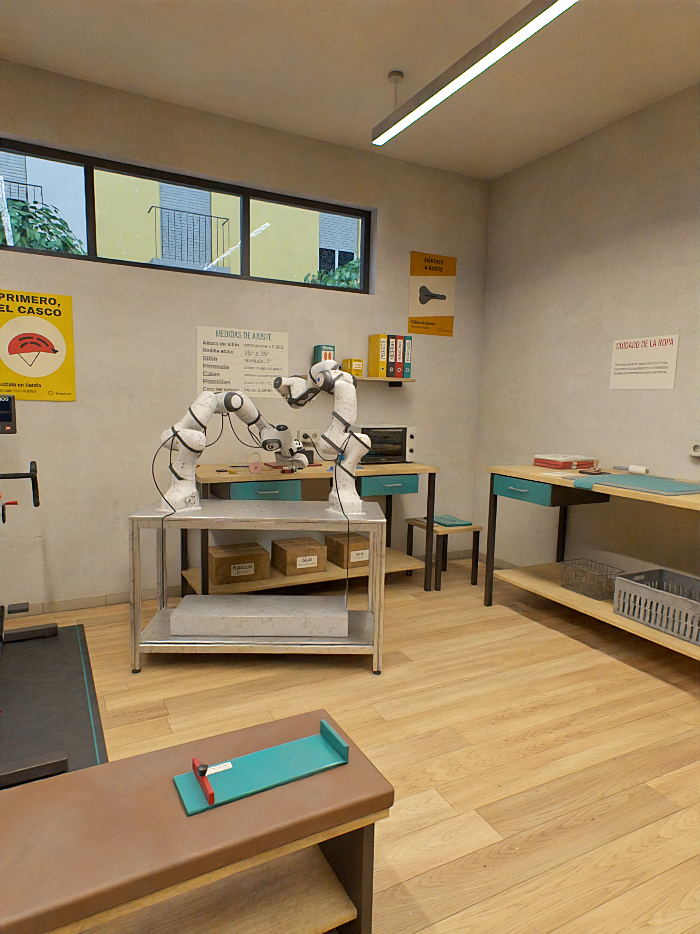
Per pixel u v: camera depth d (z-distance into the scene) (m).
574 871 1.694
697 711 2.584
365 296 4.239
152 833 1.181
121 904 1.079
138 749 2.206
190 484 2.886
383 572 2.763
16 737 2.269
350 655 3.029
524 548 4.418
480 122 3.658
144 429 3.652
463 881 1.646
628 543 3.637
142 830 1.189
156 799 1.277
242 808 1.254
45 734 2.289
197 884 1.147
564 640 3.293
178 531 3.822
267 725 1.564
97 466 3.555
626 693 2.718
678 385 3.324
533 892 1.618
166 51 2.997
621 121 3.597
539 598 3.978
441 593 4.026
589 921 1.538
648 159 3.448
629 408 3.598
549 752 2.247
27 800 1.271
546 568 3.910
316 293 4.064
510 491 3.527
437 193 4.411
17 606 2.612
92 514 3.574
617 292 3.647
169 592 3.835
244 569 3.592
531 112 3.526
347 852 1.419
